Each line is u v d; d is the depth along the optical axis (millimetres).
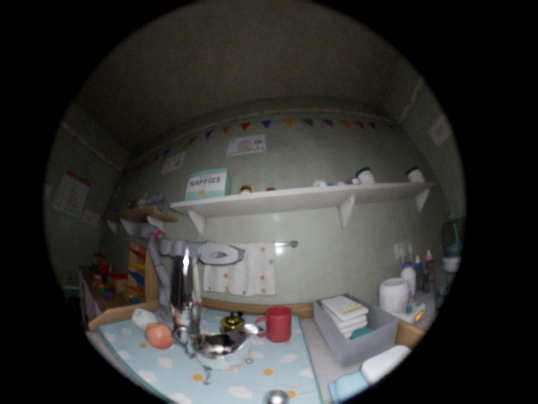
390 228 432
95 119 660
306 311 379
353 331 159
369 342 91
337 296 354
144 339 128
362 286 377
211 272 482
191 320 206
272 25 354
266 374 104
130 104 819
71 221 518
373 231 459
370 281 373
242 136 902
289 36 447
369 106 876
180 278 243
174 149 1086
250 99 1182
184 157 965
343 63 571
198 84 916
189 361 116
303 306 391
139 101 847
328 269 457
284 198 452
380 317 146
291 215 590
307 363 119
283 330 228
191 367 100
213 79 894
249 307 431
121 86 530
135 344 95
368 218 490
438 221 282
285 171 694
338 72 694
